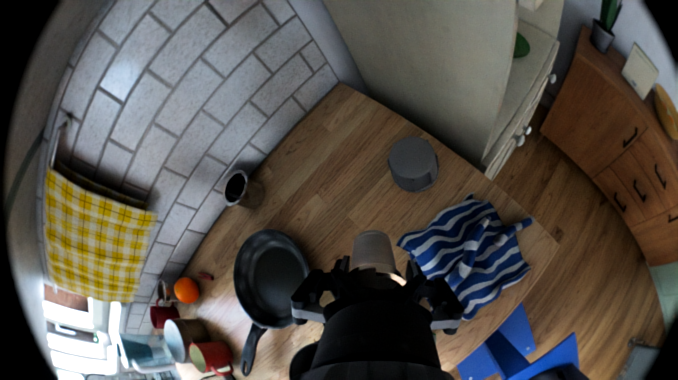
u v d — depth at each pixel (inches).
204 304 19.29
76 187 6.33
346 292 6.70
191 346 13.98
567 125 28.37
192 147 15.19
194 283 19.47
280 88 17.61
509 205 12.55
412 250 13.59
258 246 18.01
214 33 10.67
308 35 15.59
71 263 6.59
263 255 18.02
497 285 10.97
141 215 12.15
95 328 14.34
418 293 7.12
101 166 9.12
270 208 19.50
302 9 13.63
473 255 10.69
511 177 43.71
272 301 16.39
